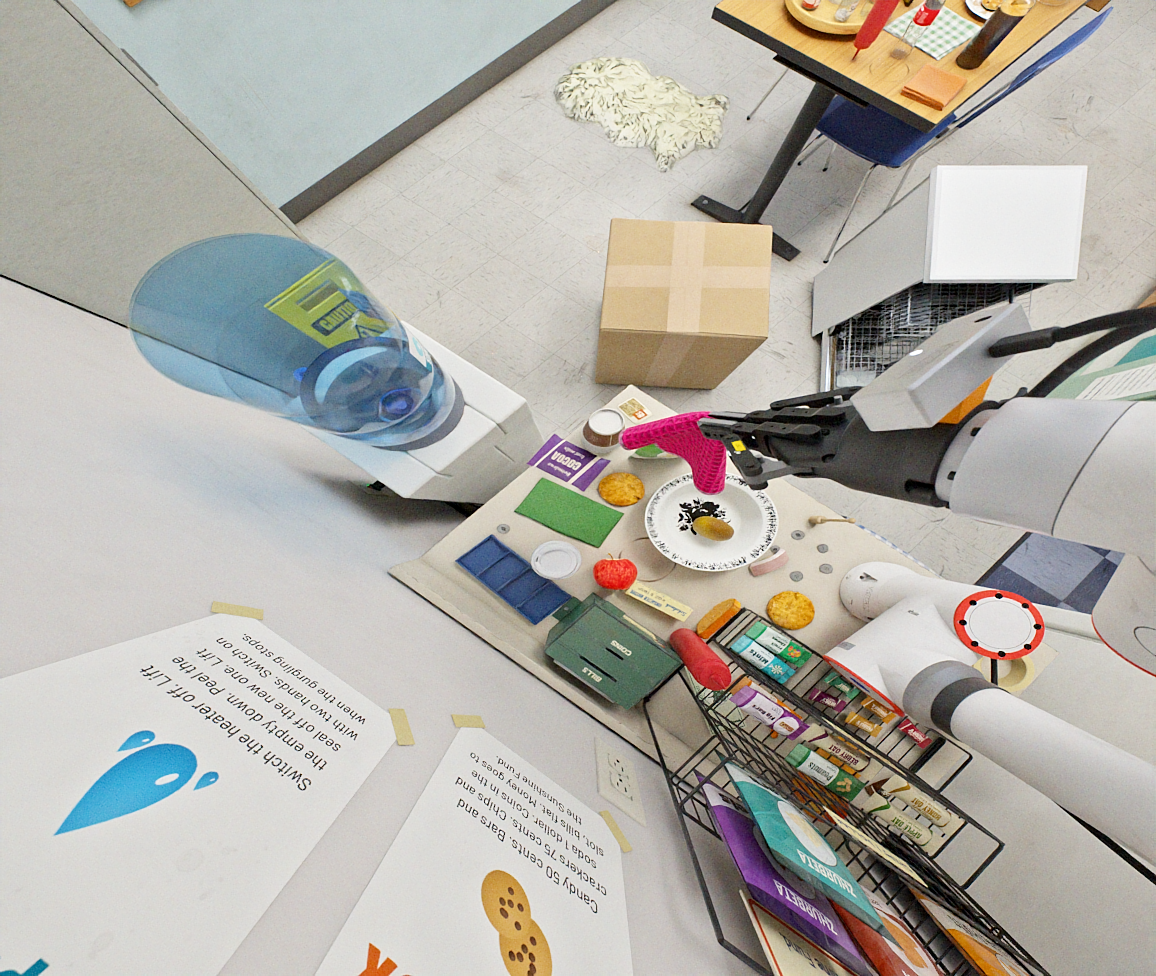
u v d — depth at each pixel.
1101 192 1.881
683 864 0.435
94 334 0.861
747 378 1.740
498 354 1.750
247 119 1.441
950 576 1.624
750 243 1.258
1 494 0.338
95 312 0.988
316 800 0.265
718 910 0.402
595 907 0.319
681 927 0.354
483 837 0.316
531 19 1.822
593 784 0.469
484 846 0.309
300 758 0.285
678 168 1.888
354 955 0.207
